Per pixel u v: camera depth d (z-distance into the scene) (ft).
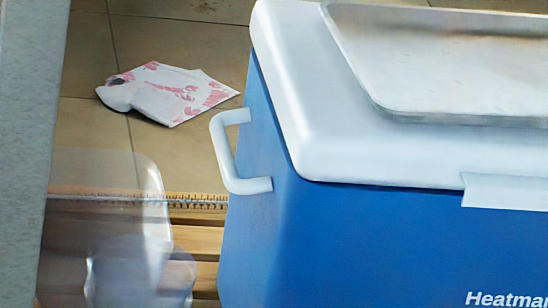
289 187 5.058
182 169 7.614
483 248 5.276
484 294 5.388
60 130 7.666
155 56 8.547
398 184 5.043
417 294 5.316
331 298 5.236
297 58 5.301
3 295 4.665
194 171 7.623
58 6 4.226
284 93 5.154
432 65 5.468
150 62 8.365
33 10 4.214
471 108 5.254
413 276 5.269
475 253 5.279
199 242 6.391
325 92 5.137
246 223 5.635
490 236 5.255
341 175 4.963
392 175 5.007
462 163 5.052
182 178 7.544
